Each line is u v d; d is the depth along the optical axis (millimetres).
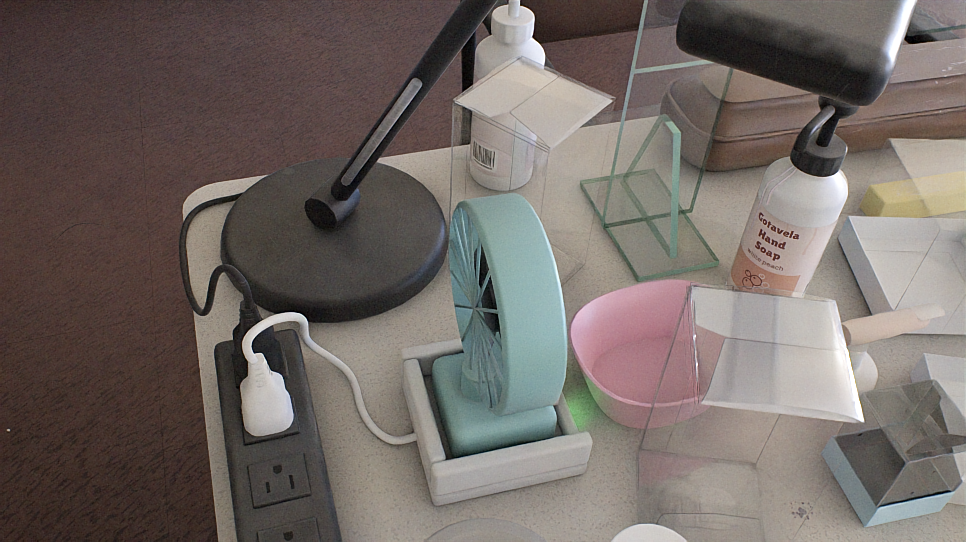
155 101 2098
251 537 470
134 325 1599
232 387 540
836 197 558
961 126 793
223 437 551
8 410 1456
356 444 552
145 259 1720
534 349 428
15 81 2129
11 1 2397
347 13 2438
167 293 1659
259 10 2426
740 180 762
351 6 2467
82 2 2412
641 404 529
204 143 1991
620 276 671
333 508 487
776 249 585
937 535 526
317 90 2163
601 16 1246
